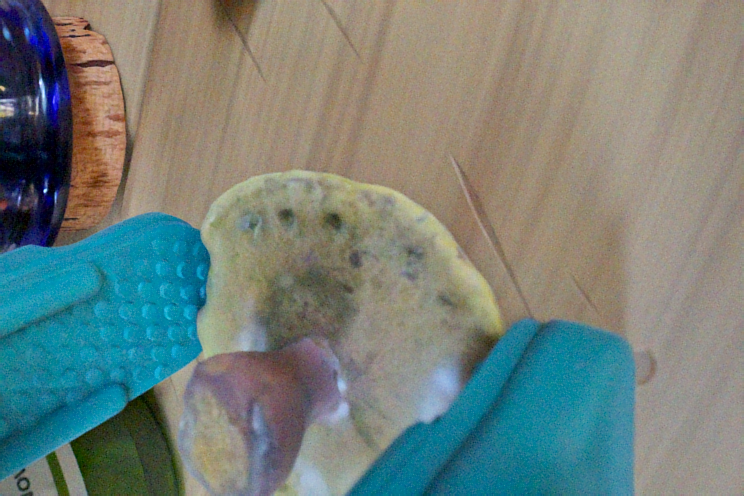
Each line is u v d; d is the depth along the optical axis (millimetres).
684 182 56
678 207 56
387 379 69
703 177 54
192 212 121
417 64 83
